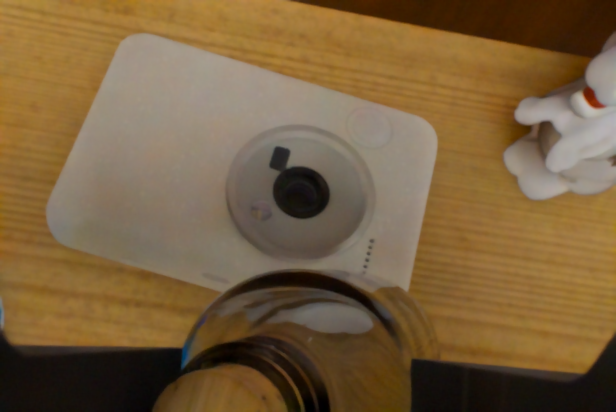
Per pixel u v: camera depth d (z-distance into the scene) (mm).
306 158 265
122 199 252
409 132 281
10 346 65
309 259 247
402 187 271
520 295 299
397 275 259
